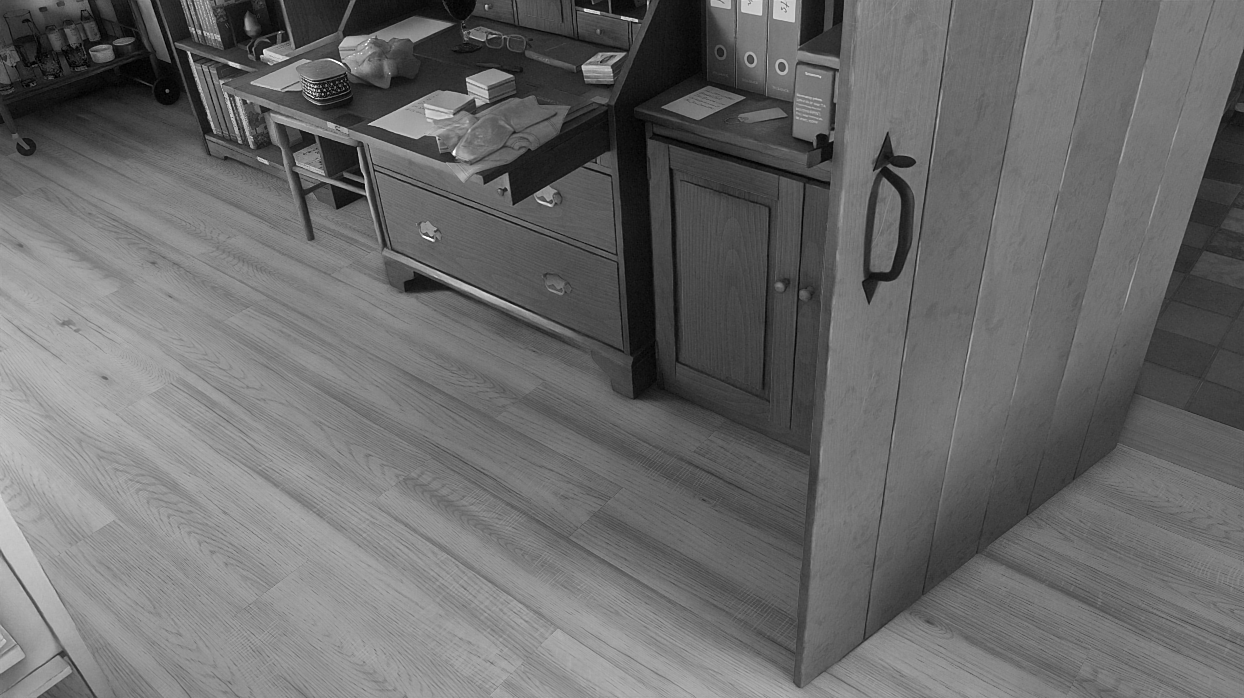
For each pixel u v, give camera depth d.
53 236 3.420
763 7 1.998
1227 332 2.609
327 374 2.686
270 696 1.876
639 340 2.468
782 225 1.995
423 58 2.405
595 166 2.203
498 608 2.012
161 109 4.309
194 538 2.220
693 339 2.345
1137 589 1.959
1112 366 2.021
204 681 1.911
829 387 1.395
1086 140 1.523
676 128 2.045
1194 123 1.731
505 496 2.270
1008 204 1.467
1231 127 3.571
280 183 3.652
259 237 3.329
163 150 3.954
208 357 2.783
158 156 3.910
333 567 2.127
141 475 2.400
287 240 3.301
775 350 2.184
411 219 2.793
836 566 1.667
